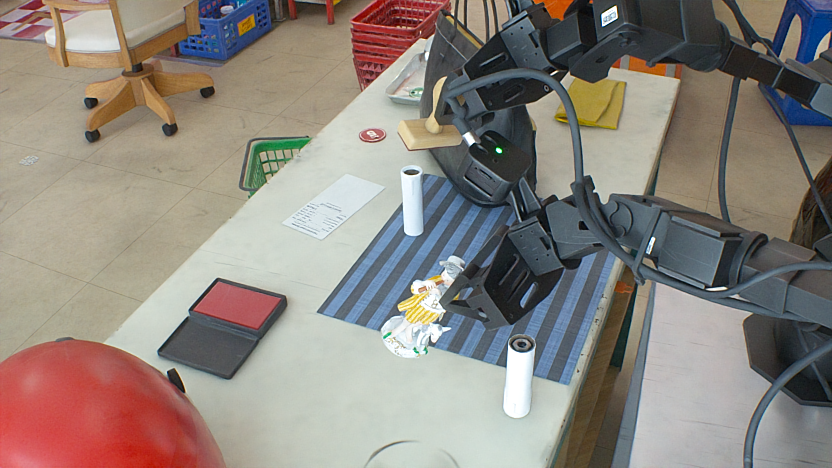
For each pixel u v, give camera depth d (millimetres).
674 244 513
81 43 2993
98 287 2436
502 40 637
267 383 896
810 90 663
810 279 474
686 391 946
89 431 539
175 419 601
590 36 596
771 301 487
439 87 711
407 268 1052
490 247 712
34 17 4629
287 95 3476
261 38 4047
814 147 2956
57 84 3747
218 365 917
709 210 2635
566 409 847
